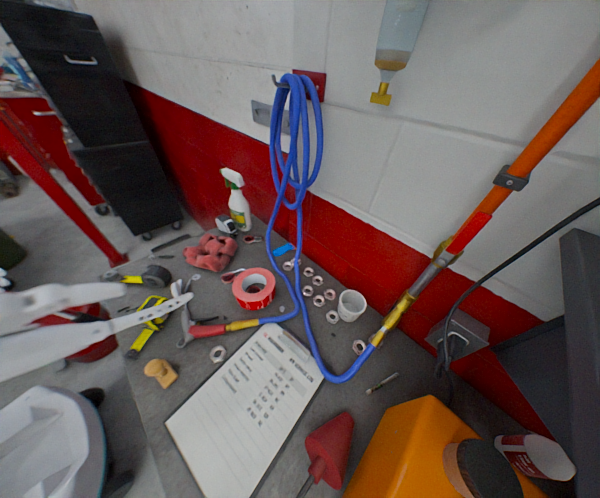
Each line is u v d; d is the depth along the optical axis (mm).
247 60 571
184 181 1784
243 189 983
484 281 335
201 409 411
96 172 1417
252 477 349
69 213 1362
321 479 357
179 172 1763
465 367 483
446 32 260
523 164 232
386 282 541
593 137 219
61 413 806
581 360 139
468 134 290
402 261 473
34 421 742
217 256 682
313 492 346
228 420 402
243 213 782
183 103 1025
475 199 318
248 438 385
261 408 420
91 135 1314
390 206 430
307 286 651
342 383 468
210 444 375
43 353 137
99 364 1195
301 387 452
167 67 966
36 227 2004
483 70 252
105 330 164
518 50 227
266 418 408
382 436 346
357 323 582
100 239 1567
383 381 472
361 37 328
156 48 957
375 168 415
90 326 158
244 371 467
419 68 295
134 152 1505
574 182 242
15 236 1894
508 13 221
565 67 212
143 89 1404
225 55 628
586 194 239
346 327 571
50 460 722
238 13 518
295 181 556
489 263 345
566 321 171
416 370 502
